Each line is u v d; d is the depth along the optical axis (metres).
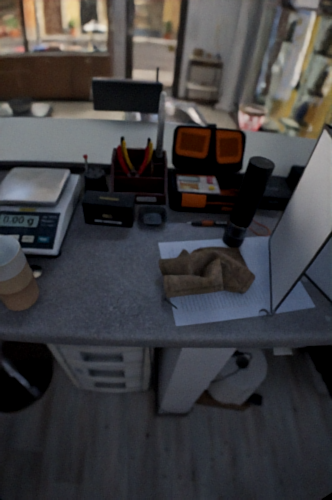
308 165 0.469
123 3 3.503
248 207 0.516
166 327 0.452
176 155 0.718
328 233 0.336
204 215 0.682
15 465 0.970
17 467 0.966
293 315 0.487
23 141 0.722
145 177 0.675
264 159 0.477
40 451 1.029
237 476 1.020
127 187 0.692
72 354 0.882
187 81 4.396
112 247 0.575
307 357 1.408
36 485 0.927
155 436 1.124
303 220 0.437
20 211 0.531
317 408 1.238
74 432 1.104
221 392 1.048
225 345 0.462
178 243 0.600
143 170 0.698
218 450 1.096
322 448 1.098
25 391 1.192
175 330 0.449
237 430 1.160
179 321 0.462
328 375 1.116
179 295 0.466
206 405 1.233
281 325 0.471
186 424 1.169
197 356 0.606
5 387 1.190
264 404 1.250
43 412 1.147
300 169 0.723
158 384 1.194
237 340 0.451
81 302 0.473
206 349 0.575
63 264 0.531
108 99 0.730
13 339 0.440
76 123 0.692
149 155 0.663
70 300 0.474
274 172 0.812
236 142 0.707
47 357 1.324
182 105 1.802
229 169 0.735
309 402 1.260
